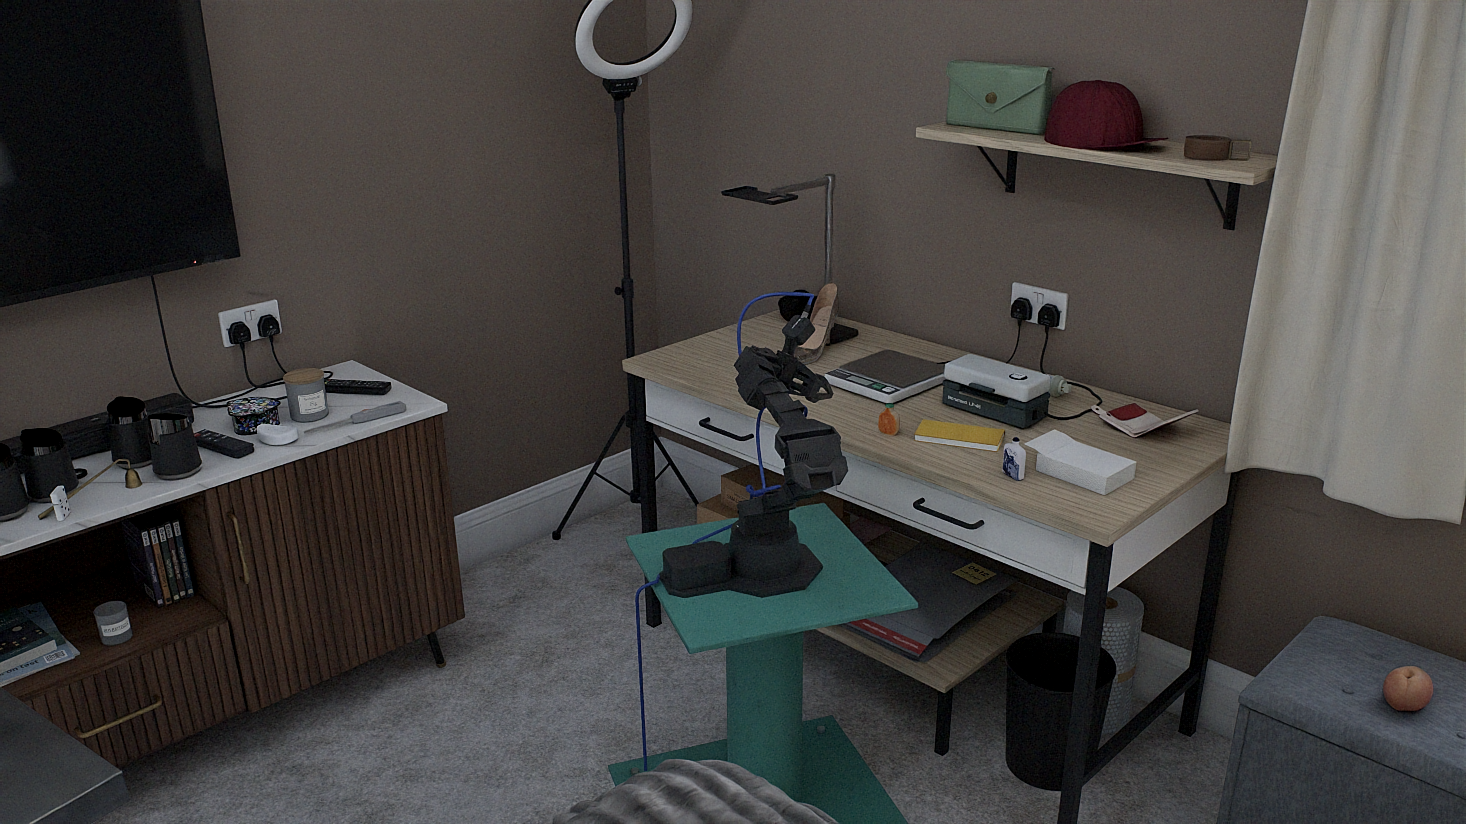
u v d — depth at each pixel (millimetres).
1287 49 2245
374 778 2654
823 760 2675
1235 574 2629
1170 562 2739
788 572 2235
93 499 2332
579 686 2971
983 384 2541
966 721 2816
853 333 3062
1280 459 2402
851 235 3149
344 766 2693
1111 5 2469
